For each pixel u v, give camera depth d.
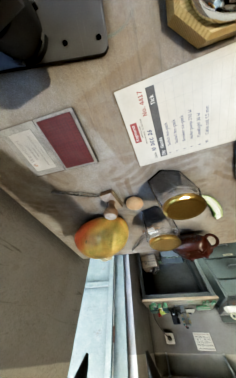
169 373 1.169
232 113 0.207
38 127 0.215
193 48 0.164
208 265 1.429
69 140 0.225
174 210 0.208
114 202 0.304
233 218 0.376
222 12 0.122
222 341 1.297
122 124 0.221
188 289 1.711
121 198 0.329
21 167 0.275
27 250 0.354
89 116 0.213
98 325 1.021
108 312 1.052
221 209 0.336
